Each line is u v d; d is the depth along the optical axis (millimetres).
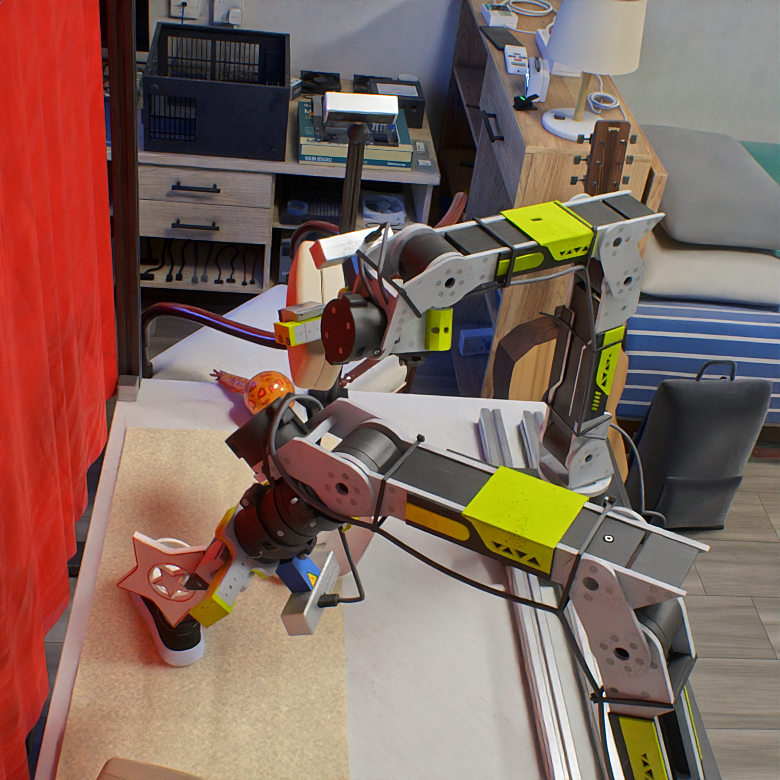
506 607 1398
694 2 3444
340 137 3006
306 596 1002
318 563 1041
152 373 2377
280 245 3255
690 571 2740
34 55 993
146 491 1482
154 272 3258
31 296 1030
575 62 2313
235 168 2979
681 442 2642
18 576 1050
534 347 2392
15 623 1072
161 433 1579
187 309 2215
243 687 1249
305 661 1290
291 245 2659
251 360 2387
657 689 833
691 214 2741
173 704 1219
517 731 1252
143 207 3045
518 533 821
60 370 1210
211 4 3350
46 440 1142
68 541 1358
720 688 2458
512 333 2471
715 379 2799
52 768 1148
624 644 820
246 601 1349
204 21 3380
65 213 1176
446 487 868
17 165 946
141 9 3191
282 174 3366
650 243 2842
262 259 3386
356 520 899
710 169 2923
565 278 2598
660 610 830
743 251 2841
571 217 1154
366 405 1691
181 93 2861
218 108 2892
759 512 2947
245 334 2170
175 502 1472
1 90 893
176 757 1168
